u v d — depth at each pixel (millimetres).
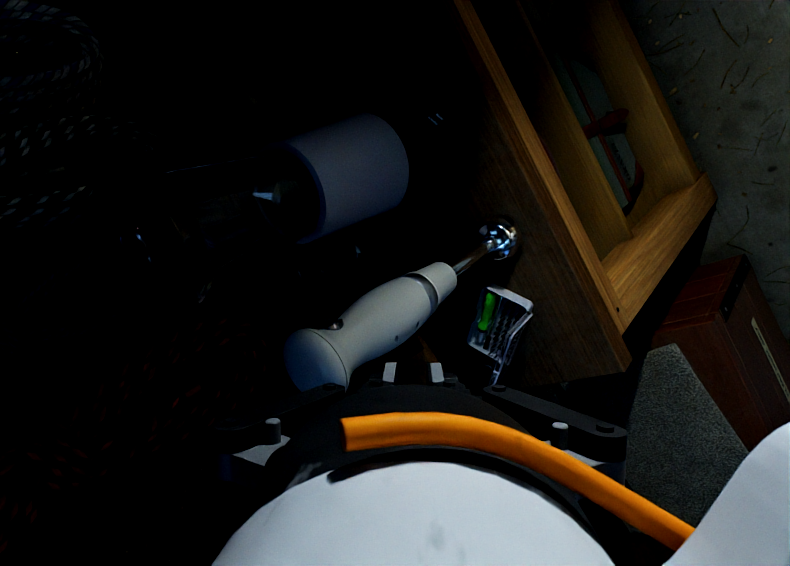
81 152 763
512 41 965
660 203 1150
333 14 758
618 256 904
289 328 1061
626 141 1200
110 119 751
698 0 1125
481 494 74
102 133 737
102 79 958
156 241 536
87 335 698
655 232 945
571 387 1182
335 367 456
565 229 700
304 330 472
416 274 578
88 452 642
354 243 912
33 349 663
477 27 734
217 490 171
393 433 81
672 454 1098
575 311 707
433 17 667
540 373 783
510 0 939
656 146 1190
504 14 955
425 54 694
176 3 956
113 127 743
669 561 80
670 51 1191
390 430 81
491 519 68
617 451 156
